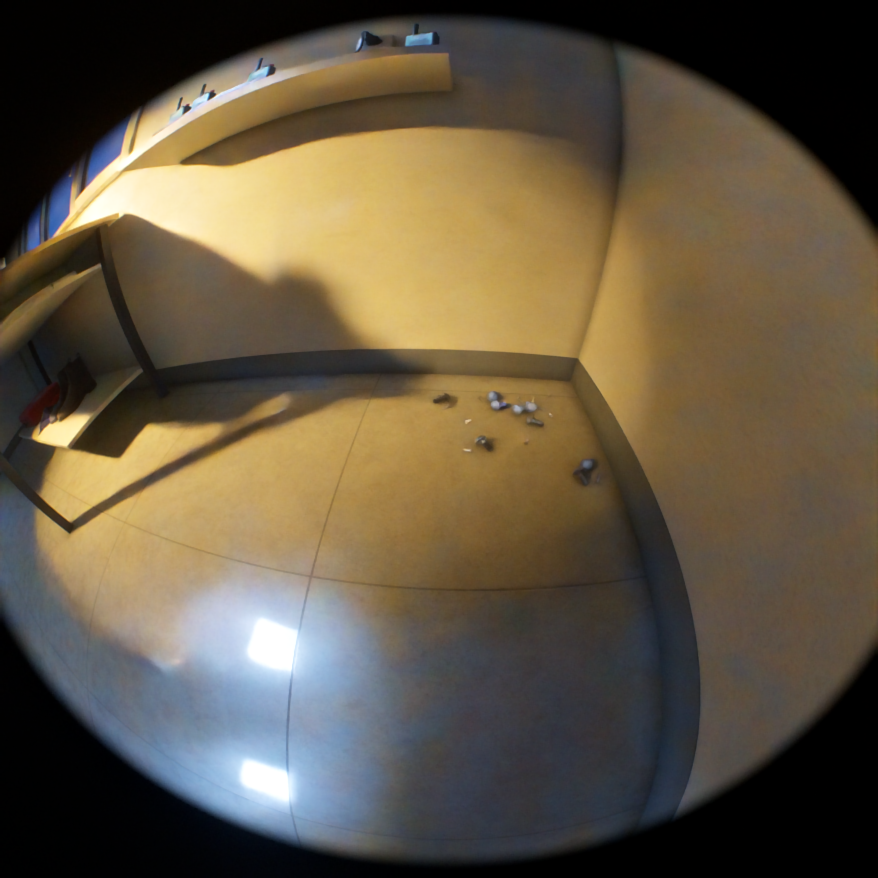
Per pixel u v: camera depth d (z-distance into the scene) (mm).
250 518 515
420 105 269
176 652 263
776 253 136
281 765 143
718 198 175
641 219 388
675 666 262
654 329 454
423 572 461
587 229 529
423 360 879
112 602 279
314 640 353
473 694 300
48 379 666
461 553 490
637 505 514
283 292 684
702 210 222
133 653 213
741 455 267
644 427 512
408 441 693
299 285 672
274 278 645
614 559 469
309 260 615
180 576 388
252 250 564
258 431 710
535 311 735
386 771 176
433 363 887
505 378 911
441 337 816
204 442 672
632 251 462
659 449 461
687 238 289
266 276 636
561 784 137
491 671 330
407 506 561
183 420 745
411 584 444
